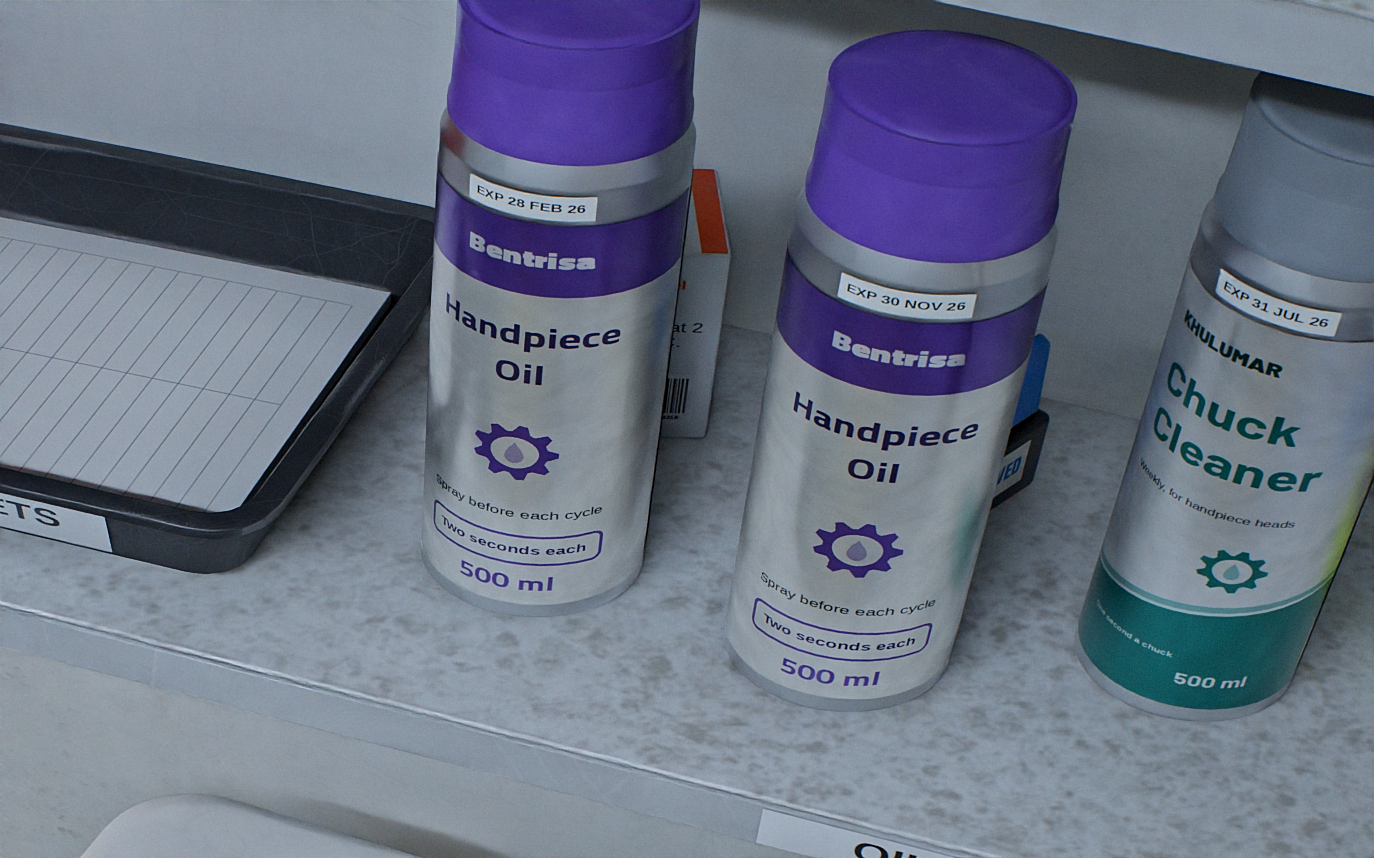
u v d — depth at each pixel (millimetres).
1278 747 851
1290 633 832
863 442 769
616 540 869
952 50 716
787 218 965
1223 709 854
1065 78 711
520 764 857
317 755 1296
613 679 868
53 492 868
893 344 738
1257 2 572
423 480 932
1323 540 797
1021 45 877
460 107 750
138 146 1042
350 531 913
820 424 772
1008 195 702
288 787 1323
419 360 976
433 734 860
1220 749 850
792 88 922
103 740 1345
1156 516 806
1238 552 797
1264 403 753
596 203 752
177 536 873
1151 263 925
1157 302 937
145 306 980
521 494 843
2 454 924
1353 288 717
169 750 1333
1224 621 821
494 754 858
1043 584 901
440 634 880
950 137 688
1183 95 870
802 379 766
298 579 897
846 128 702
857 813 830
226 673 872
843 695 852
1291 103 703
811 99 922
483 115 743
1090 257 932
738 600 854
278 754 1306
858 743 850
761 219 969
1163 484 797
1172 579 816
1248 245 724
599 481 842
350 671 868
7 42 1024
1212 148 881
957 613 844
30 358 959
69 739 1354
